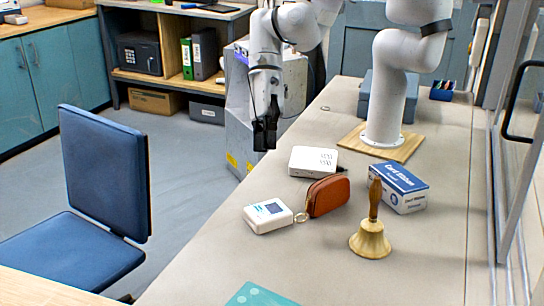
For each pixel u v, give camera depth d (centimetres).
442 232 98.9
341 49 320.2
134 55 367.2
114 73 374.7
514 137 79.5
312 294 82.1
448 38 290.9
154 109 385.0
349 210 104.9
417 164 124.8
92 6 361.5
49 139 340.9
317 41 108.1
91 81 365.1
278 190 111.4
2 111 298.1
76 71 349.0
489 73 157.0
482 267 89.8
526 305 81.4
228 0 359.8
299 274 86.4
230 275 85.7
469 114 156.0
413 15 114.0
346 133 140.8
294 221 100.6
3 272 115.9
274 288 83.1
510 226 85.9
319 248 93.0
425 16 112.2
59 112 169.6
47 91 327.5
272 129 99.2
